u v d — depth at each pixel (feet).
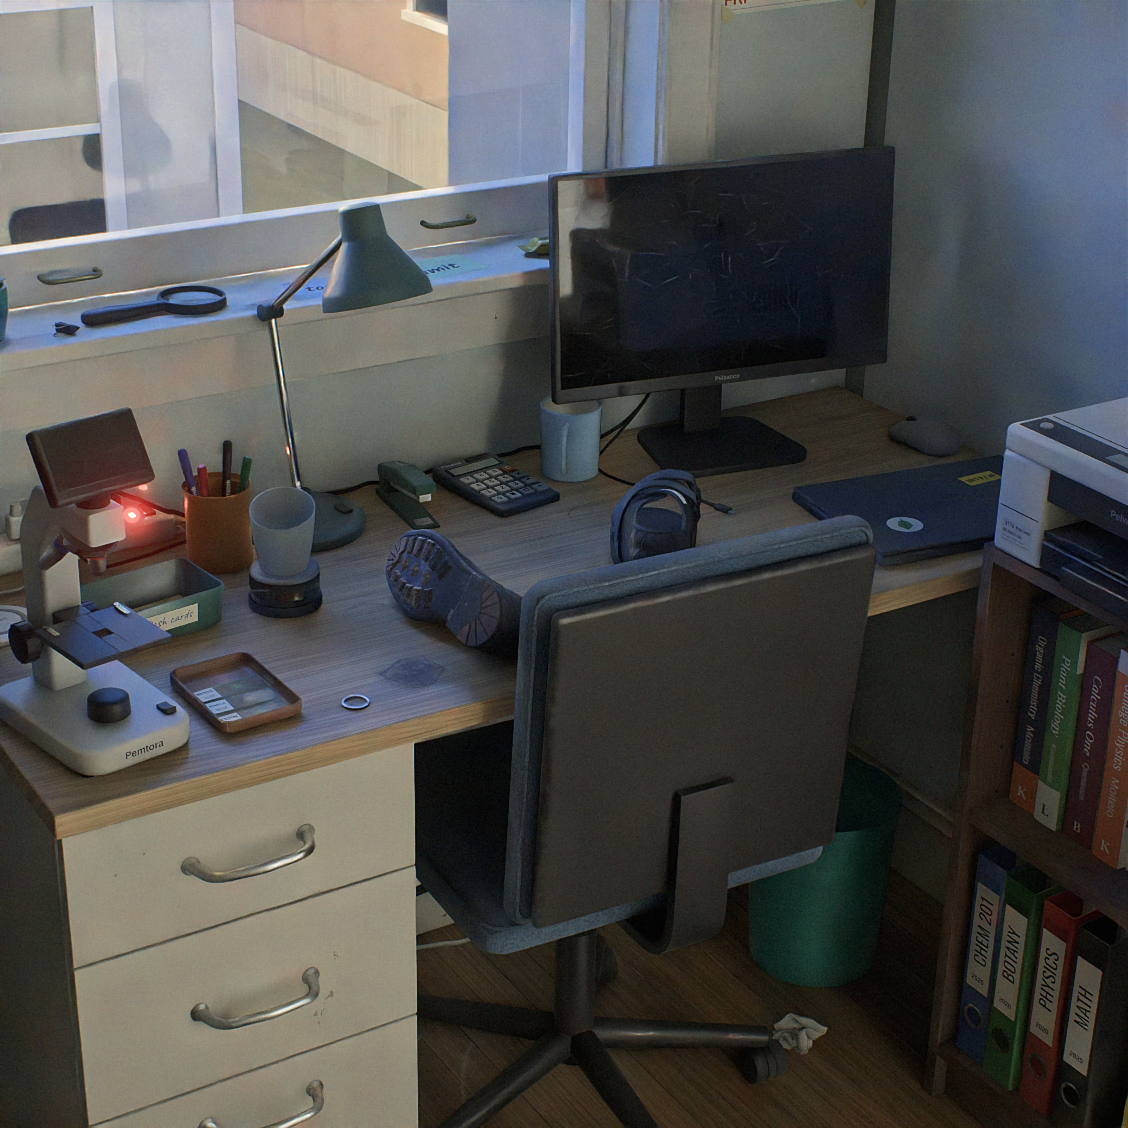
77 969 6.991
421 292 7.809
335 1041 7.711
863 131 10.009
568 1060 9.048
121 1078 7.246
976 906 8.818
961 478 9.141
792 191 9.230
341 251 7.840
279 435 8.941
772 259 9.297
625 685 7.265
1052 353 9.242
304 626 7.891
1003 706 8.551
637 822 7.603
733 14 9.367
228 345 8.608
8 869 7.451
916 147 9.725
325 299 7.833
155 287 8.765
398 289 7.741
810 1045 9.499
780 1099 9.237
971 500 8.923
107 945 7.013
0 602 8.027
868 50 9.847
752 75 9.550
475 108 13.137
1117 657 8.049
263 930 7.336
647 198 8.974
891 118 9.832
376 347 8.980
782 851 8.057
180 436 8.697
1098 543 7.757
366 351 8.961
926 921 10.500
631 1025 9.096
